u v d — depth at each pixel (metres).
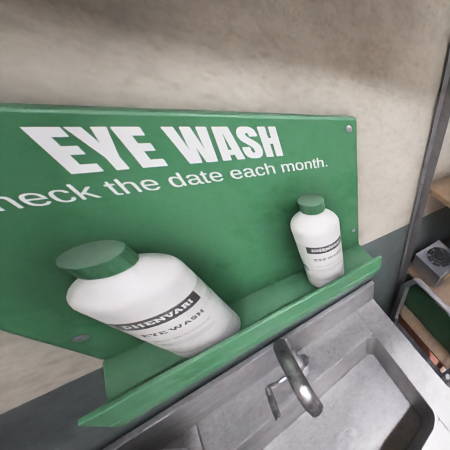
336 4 0.213
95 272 0.155
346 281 0.376
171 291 0.191
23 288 0.166
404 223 0.612
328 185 0.319
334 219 0.300
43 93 0.135
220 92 0.191
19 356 0.199
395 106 0.341
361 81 0.277
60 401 0.246
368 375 0.720
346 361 0.627
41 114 0.131
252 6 0.175
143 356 0.250
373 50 0.265
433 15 0.295
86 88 0.144
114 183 0.168
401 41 0.284
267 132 0.222
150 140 0.168
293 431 0.578
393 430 0.634
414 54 0.310
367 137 0.337
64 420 0.262
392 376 0.720
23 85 0.129
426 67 0.339
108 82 0.149
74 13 0.128
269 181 0.253
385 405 0.673
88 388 0.260
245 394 0.483
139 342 0.256
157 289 0.181
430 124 0.431
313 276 0.343
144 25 0.146
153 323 0.191
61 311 0.190
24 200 0.144
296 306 0.312
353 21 0.232
